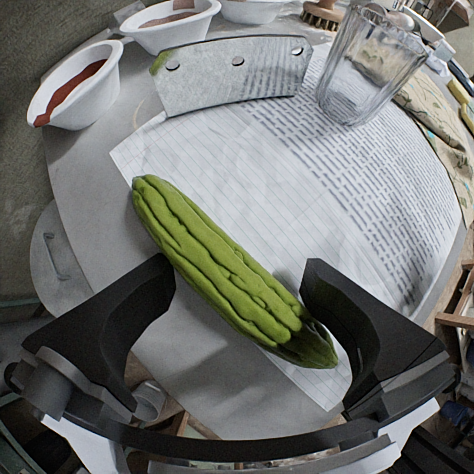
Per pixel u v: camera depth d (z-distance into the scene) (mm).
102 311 60
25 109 201
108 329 56
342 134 147
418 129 155
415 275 129
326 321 90
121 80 158
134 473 316
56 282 389
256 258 130
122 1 155
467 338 683
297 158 142
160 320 123
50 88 115
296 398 115
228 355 120
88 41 186
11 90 137
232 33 173
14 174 283
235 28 176
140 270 88
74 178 139
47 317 773
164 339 121
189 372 118
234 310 91
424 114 141
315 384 116
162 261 98
